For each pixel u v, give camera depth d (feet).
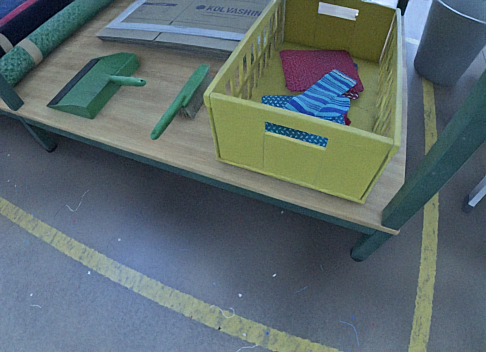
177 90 2.563
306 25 2.600
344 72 2.434
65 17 3.089
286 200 1.969
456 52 3.127
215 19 3.000
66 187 2.921
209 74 2.670
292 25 2.655
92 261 2.470
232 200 2.780
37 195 2.875
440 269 2.308
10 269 2.411
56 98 2.603
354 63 2.569
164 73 2.714
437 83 3.648
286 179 1.952
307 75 2.413
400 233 2.524
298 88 2.323
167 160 2.140
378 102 2.254
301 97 2.215
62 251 2.522
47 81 2.801
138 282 2.368
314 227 2.601
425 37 3.410
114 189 2.888
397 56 1.739
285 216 2.671
